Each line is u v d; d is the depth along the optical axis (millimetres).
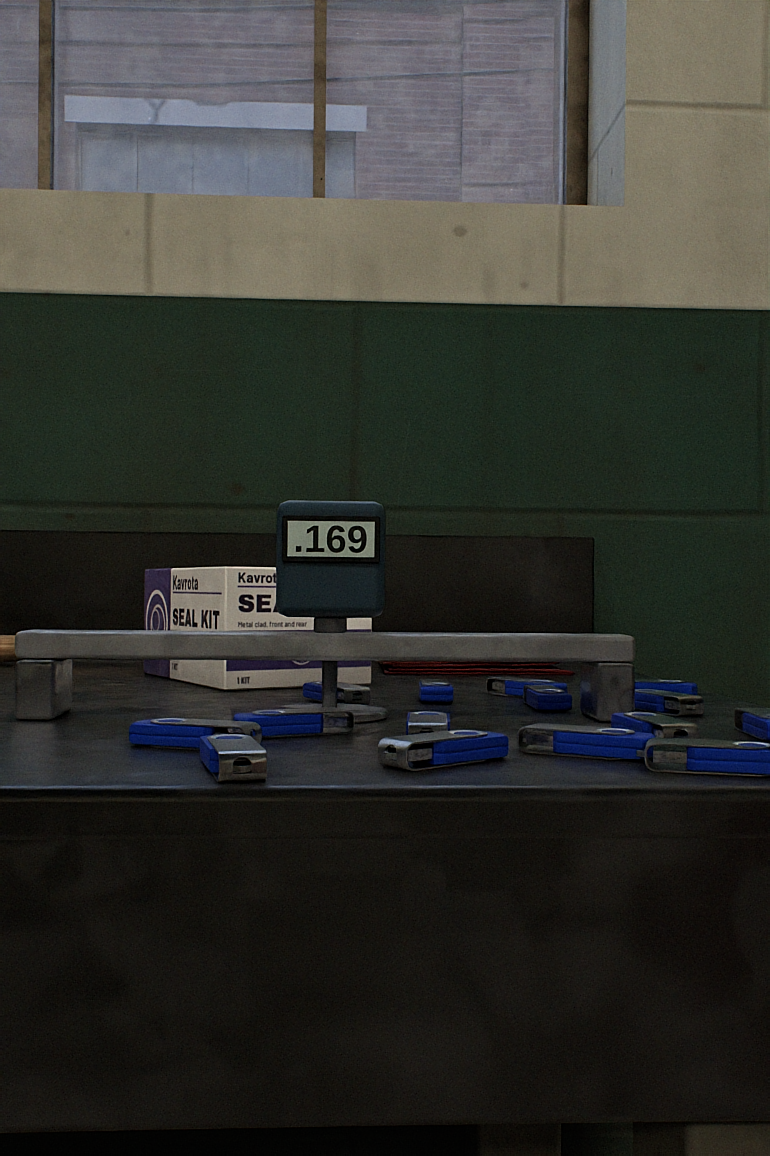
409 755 399
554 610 1059
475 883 368
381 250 1068
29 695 537
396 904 366
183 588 761
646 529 1081
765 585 1087
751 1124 406
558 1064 369
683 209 1084
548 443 1076
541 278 1077
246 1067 363
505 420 1074
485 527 1072
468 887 367
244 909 364
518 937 368
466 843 368
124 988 361
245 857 364
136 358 1055
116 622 1037
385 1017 366
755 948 373
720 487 1085
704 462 1084
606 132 1154
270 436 1062
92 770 394
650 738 426
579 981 369
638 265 1082
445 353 1071
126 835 361
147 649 546
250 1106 363
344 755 435
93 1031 361
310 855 365
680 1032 371
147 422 1056
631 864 370
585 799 369
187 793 363
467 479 1072
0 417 1048
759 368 1087
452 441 1071
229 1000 363
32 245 1051
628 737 425
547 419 1076
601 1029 370
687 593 1083
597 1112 369
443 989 367
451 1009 367
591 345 1079
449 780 380
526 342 1075
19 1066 359
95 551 1037
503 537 1058
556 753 439
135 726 451
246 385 1061
